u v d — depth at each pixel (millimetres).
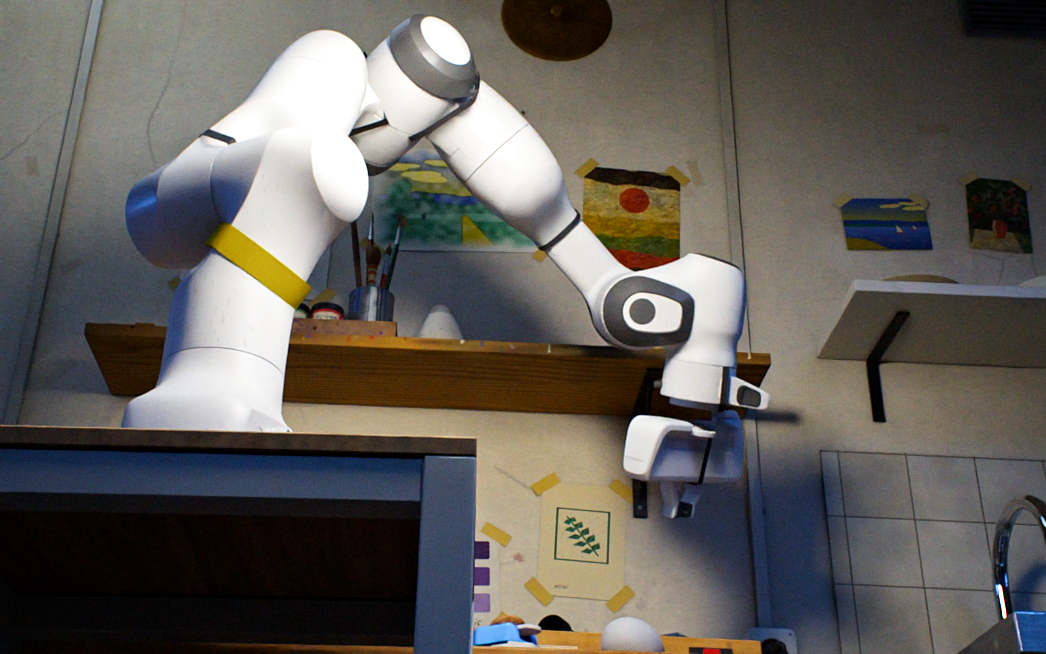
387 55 1522
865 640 2000
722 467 1701
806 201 2375
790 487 2116
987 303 2058
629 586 2024
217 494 976
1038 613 1415
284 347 1241
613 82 2473
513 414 2145
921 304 2064
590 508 2077
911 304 2064
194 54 2442
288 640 1301
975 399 2210
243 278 1221
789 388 2198
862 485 2117
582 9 2536
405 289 2241
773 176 2396
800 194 2381
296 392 2096
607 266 1743
